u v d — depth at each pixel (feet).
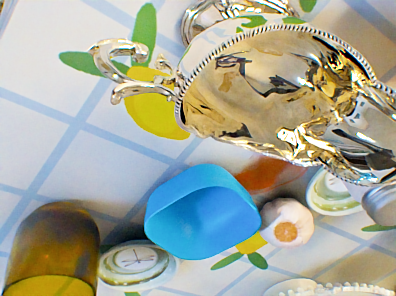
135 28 0.949
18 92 1.023
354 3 0.985
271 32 0.892
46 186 1.259
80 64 0.993
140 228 1.469
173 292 1.815
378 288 1.607
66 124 1.109
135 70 1.024
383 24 1.035
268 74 0.966
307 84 0.946
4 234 1.384
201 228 1.436
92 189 1.296
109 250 1.407
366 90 0.813
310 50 0.901
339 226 1.636
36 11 0.894
